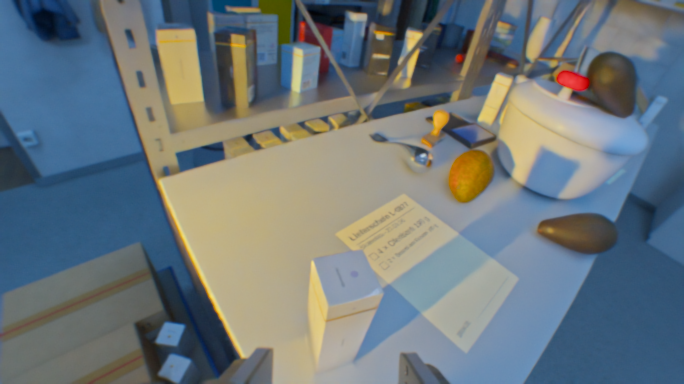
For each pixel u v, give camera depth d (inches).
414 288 13.52
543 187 19.63
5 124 50.01
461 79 33.13
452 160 22.96
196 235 14.06
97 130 61.77
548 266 15.64
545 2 92.73
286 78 23.00
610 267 65.70
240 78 18.53
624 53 81.01
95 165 65.49
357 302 6.97
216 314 29.66
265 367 4.21
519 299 13.71
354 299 6.90
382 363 10.73
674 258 71.13
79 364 24.98
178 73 18.01
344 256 7.84
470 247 15.99
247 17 23.72
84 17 49.09
